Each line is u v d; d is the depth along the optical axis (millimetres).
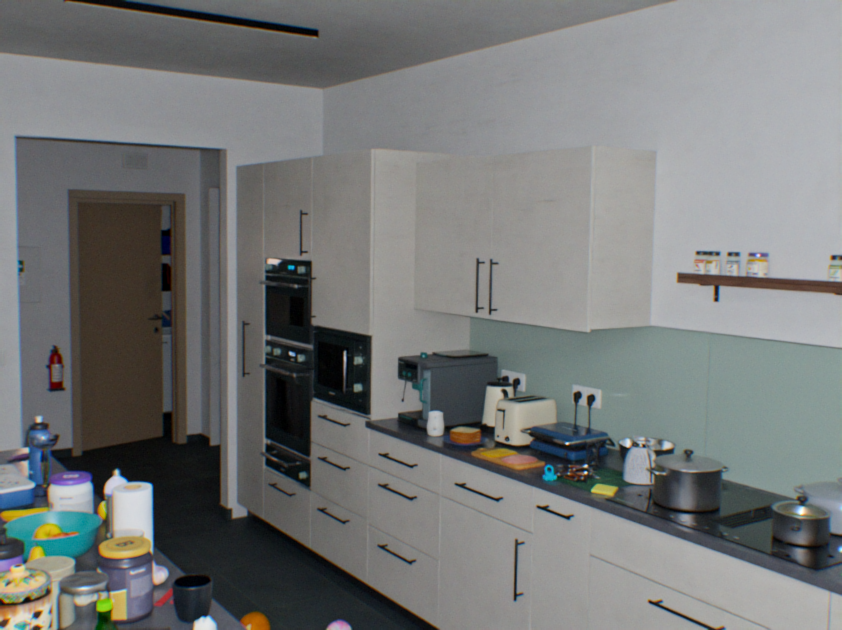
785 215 3237
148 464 7166
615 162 3579
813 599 2530
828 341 3120
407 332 4545
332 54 4801
